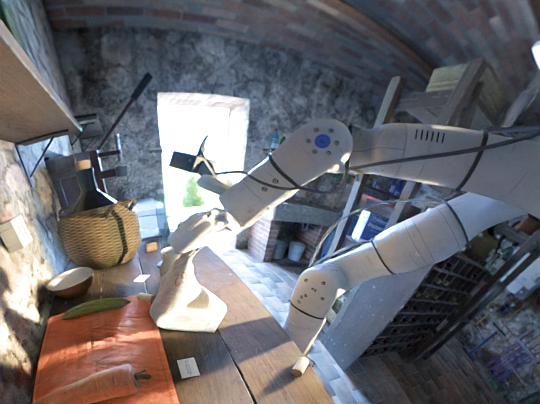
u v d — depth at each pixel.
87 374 0.419
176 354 0.445
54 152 0.479
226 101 0.780
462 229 0.123
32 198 0.399
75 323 0.503
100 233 0.508
